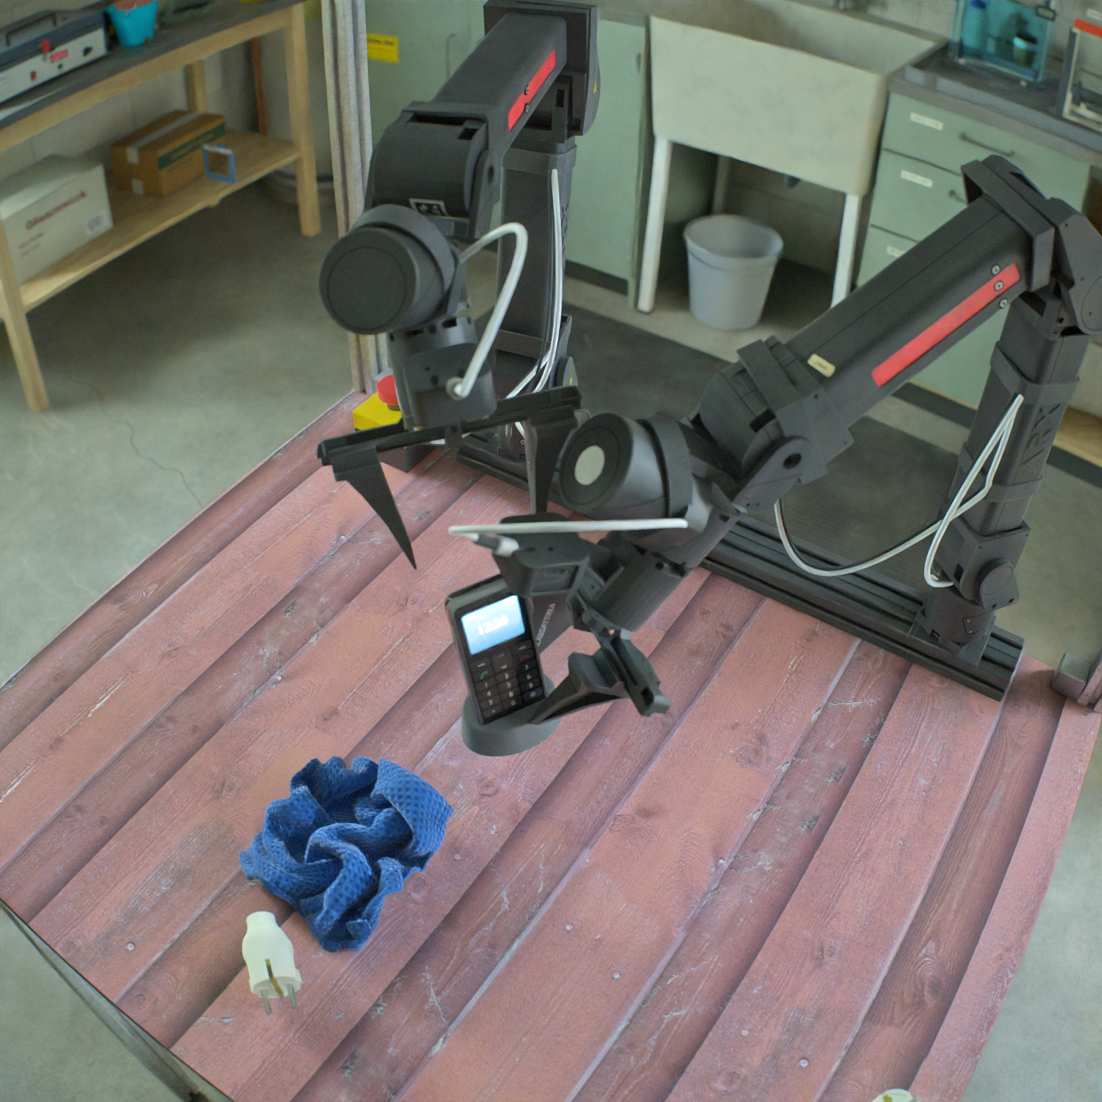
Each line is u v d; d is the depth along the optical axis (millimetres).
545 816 811
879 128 2214
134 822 793
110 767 829
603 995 705
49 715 864
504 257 904
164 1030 669
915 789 825
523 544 642
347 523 1040
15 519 2351
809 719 878
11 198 2488
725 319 2891
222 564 998
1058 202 560
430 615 957
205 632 937
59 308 3046
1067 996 1534
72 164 2622
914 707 885
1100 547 2327
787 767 843
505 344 940
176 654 918
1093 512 2417
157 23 2576
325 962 718
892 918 742
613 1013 694
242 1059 658
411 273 579
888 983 703
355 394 1190
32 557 2260
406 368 604
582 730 870
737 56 2269
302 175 3156
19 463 2501
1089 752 844
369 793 813
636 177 2674
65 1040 1472
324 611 958
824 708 886
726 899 759
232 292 3065
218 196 2878
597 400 2665
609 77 2516
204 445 2540
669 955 727
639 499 618
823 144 2306
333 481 1084
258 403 2660
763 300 2892
